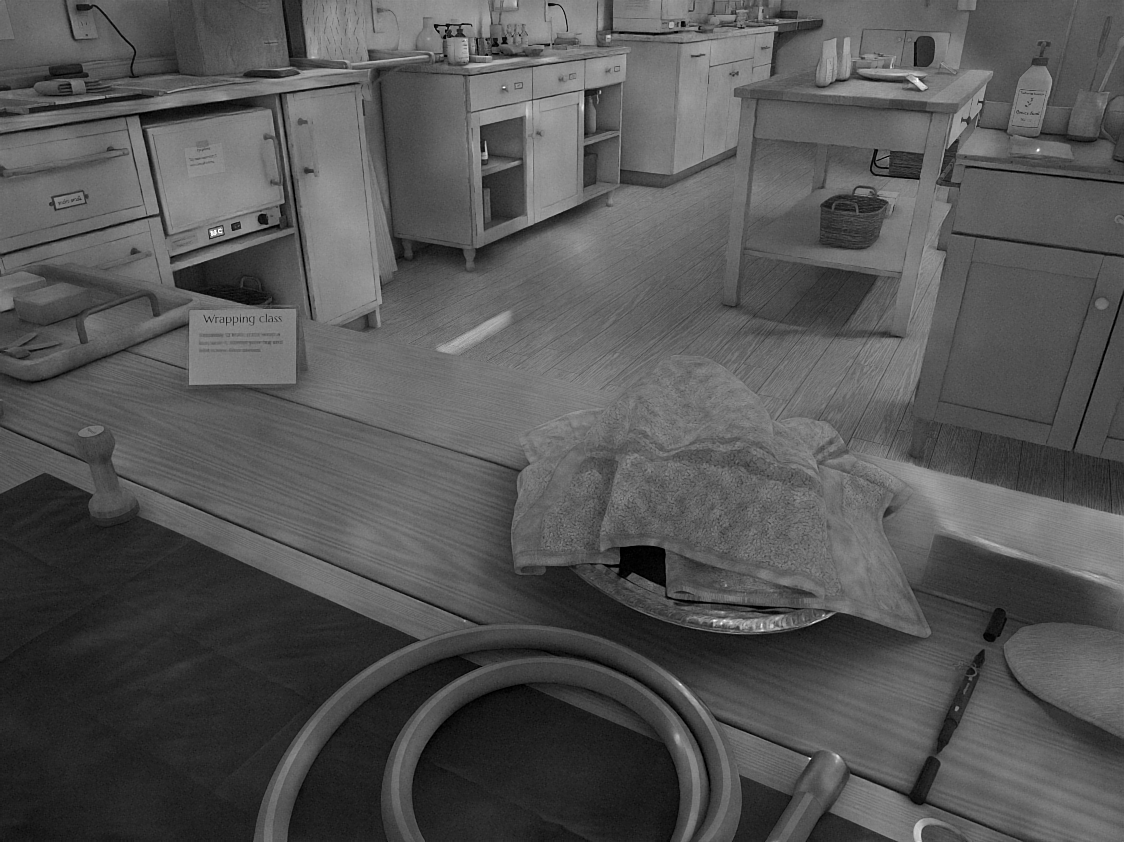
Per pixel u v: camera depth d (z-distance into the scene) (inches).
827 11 292.96
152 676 18.72
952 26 276.28
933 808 15.82
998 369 76.62
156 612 20.64
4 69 83.59
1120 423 73.31
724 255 148.77
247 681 18.62
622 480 20.55
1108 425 73.61
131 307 39.54
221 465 27.08
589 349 110.19
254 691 18.36
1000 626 20.09
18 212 70.08
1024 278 72.42
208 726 17.47
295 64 107.31
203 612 20.66
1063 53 277.35
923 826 15.09
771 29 230.13
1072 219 68.54
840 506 21.84
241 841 15.11
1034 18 264.20
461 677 18.05
